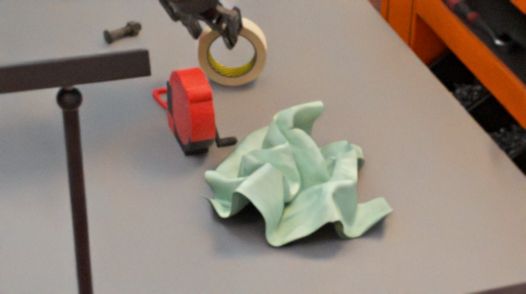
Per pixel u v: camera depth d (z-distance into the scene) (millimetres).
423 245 1623
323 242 1626
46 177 1750
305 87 1979
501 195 1724
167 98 1846
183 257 1595
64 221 1660
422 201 1709
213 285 1547
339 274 1569
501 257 1604
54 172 1761
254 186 1604
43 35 2121
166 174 1760
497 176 1765
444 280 1561
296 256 1600
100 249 1608
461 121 1893
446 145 1834
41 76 1224
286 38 2123
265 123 1882
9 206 1689
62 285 1545
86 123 1876
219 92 1962
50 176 1752
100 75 1239
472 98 2241
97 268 1574
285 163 1694
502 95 1915
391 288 1546
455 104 1937
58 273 1565
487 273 1575
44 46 2087
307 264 1585
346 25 2168
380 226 1658
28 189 1724
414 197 1717
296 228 1622
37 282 1549
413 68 2036
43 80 1225
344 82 1994
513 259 1600
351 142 1838
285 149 1695
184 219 1667
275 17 2192
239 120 1889
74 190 1313
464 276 1569
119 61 1242
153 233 1639
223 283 1551
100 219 1665
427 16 2149
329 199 1604
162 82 1987
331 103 1936
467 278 1566
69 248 1609
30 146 1819
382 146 1830
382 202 1669
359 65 2043
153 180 1746
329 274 1568
